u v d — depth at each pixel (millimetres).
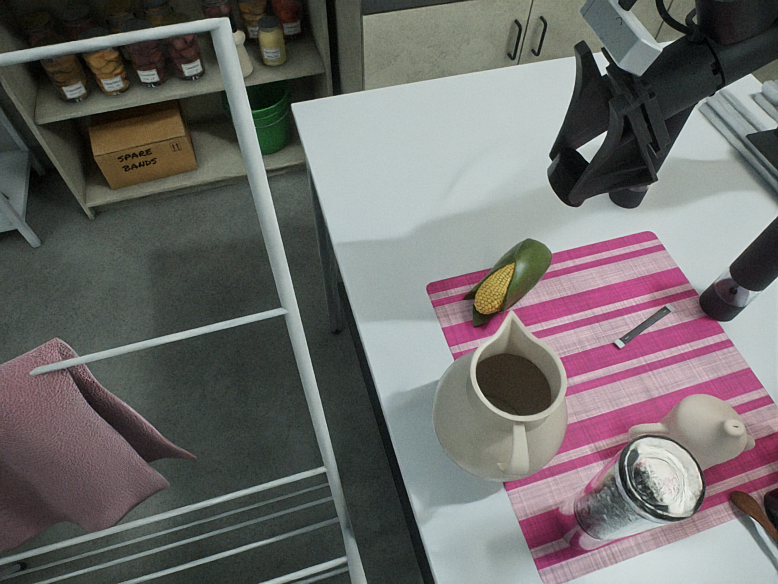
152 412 1480
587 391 666
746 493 591
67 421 500
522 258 702
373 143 912
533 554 563
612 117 447
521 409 633
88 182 1857
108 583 1245
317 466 1407
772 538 573
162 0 1563
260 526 1322
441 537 572
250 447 1431
